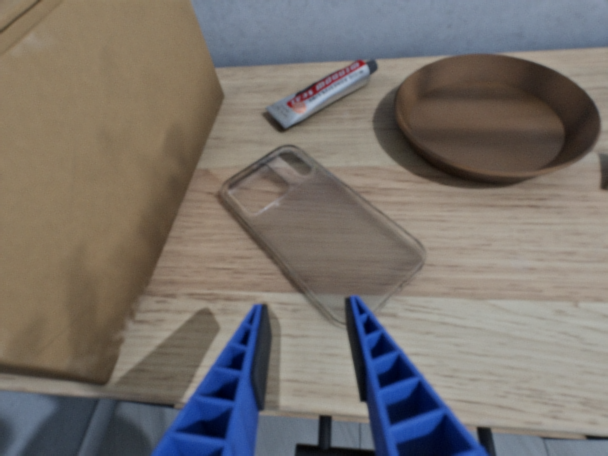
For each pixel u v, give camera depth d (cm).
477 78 28.9
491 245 20.6
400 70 32.0
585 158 23.7
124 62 18.3
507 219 21.5
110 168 17.6
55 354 14.7
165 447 7.0
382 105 29.3
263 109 30.6
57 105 14.3
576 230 20.6
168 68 22.5
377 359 8.7
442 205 22.6
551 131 24.7
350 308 11.1
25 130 13.0
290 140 27.8
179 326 19.5
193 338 19.1
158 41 21.3
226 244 22.5
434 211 22.4
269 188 25.0
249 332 10.6
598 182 22.5
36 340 13.8
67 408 77.4
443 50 33.8
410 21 31.7
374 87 30.8
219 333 19.1
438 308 18.7
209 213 24.2
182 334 19.2
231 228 23.2
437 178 24.0
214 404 7.9
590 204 21.5
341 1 30.6
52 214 14.3
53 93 14.1
